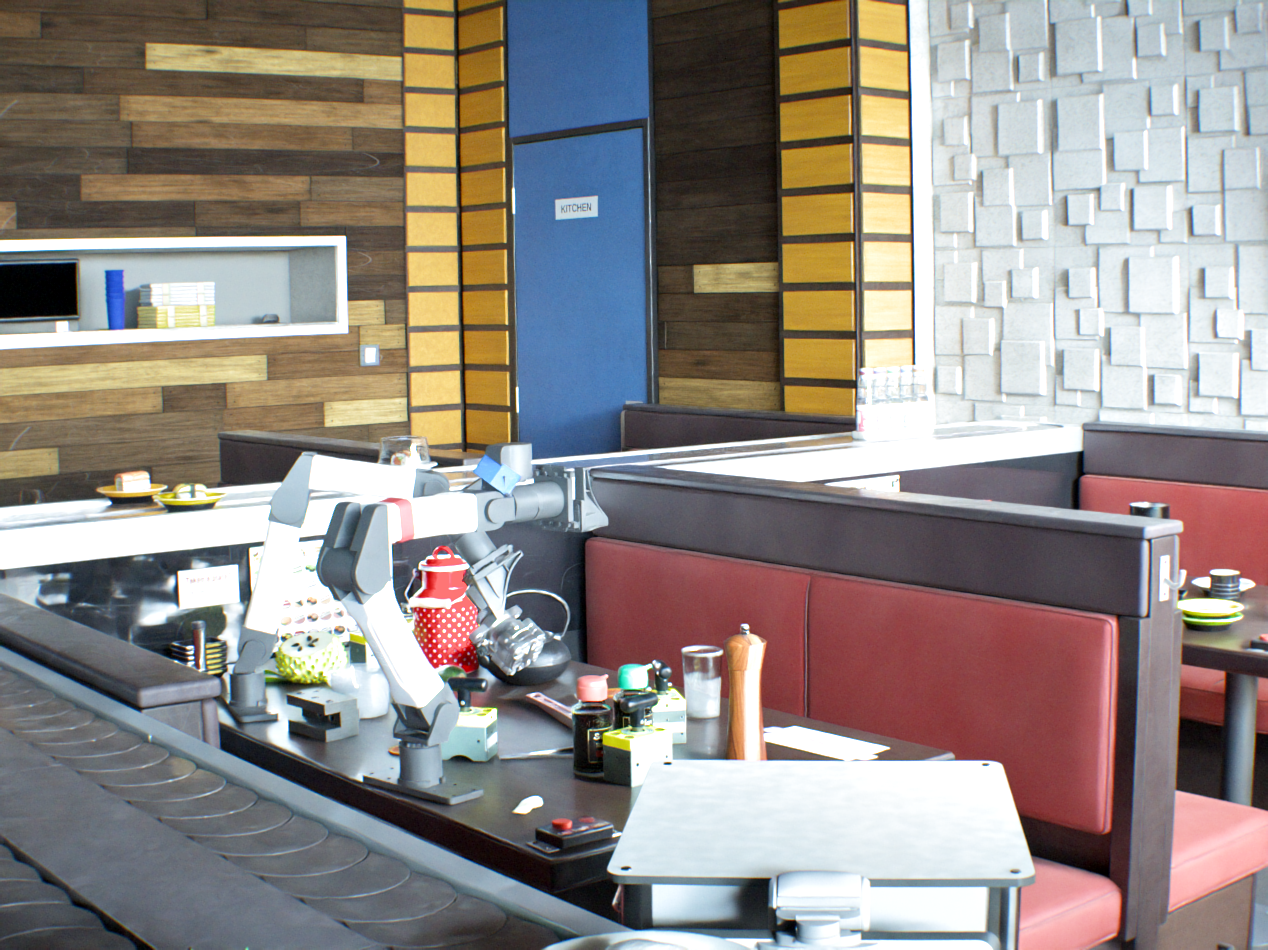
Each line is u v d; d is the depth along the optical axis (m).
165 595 3.372
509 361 7.060
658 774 2.127
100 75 6.219
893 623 3.235
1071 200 5.248
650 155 6.285
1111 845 2.907
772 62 5.758
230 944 1.073
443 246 7.216
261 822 1.352
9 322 6.277
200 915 1.126
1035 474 5.037
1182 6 4.877
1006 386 5.513
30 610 2.202
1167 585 2.869
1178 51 4.906
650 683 3.247
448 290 7.248
